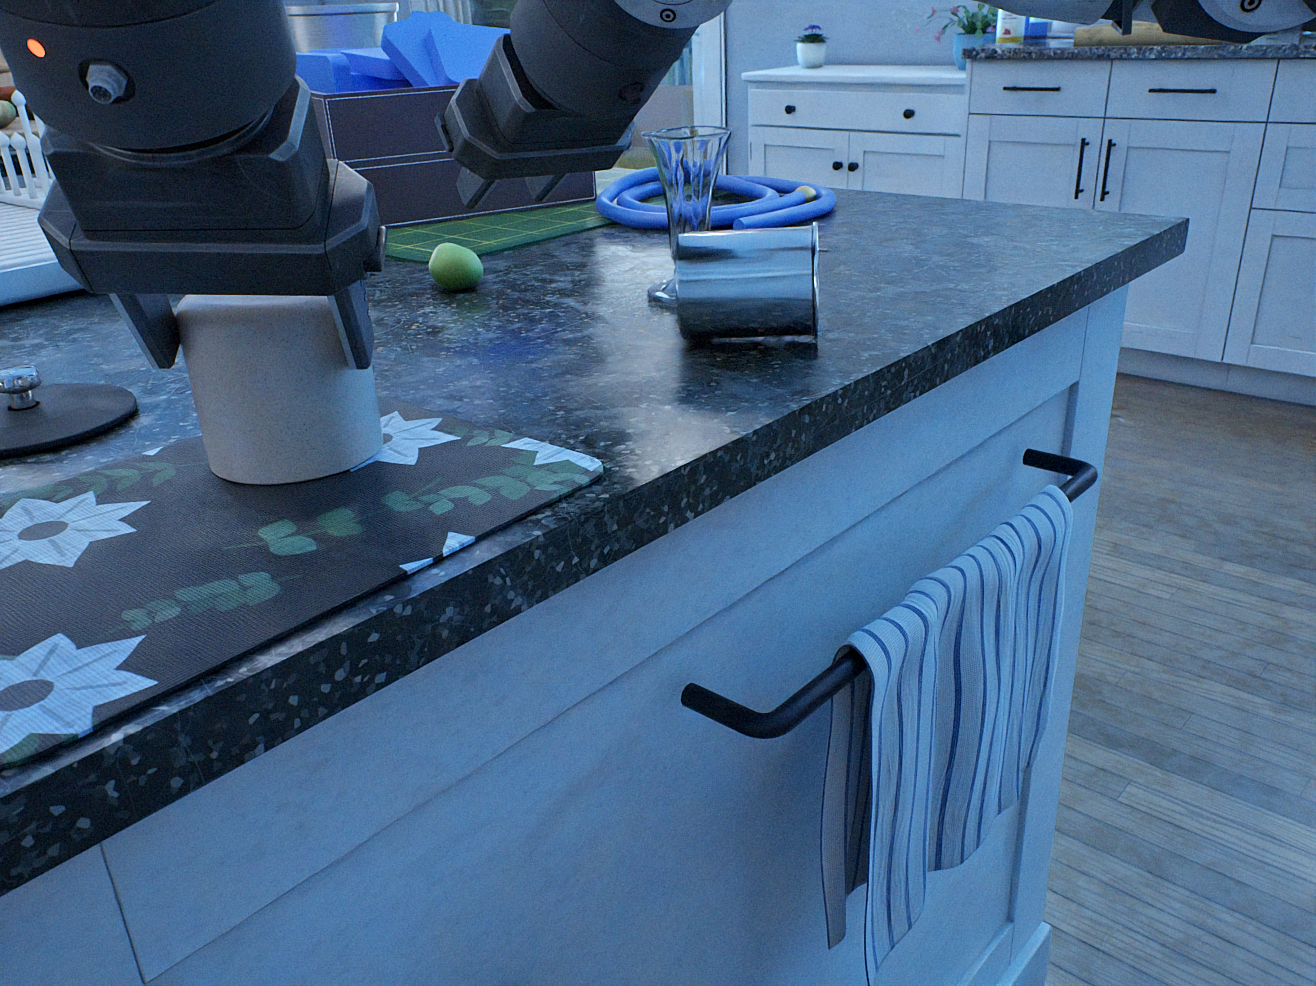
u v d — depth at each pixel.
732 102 4.583
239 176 0.389
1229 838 1.561
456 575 0.417
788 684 0.709
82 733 0.333
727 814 0.692
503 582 0.437
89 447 0.555
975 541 0.879
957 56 3.672
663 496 0.501
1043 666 0.840
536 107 0.617
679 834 0.655
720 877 0.705
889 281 0.797
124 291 0.427
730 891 0.719
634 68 0.580
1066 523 0.794
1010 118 3.243
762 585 0.656
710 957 0.721
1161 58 2.900
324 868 0.455
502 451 0.523
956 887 1.050
